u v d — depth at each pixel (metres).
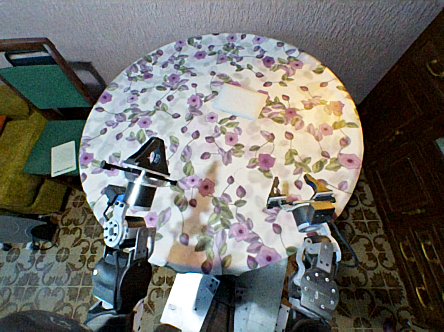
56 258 1.315
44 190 1.270
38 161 1.097
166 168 0.396
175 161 0.700
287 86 0.803
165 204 0.635
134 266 0.315
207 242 0.575
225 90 0.810
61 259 1.309
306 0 0.885
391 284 1.099
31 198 1.180
